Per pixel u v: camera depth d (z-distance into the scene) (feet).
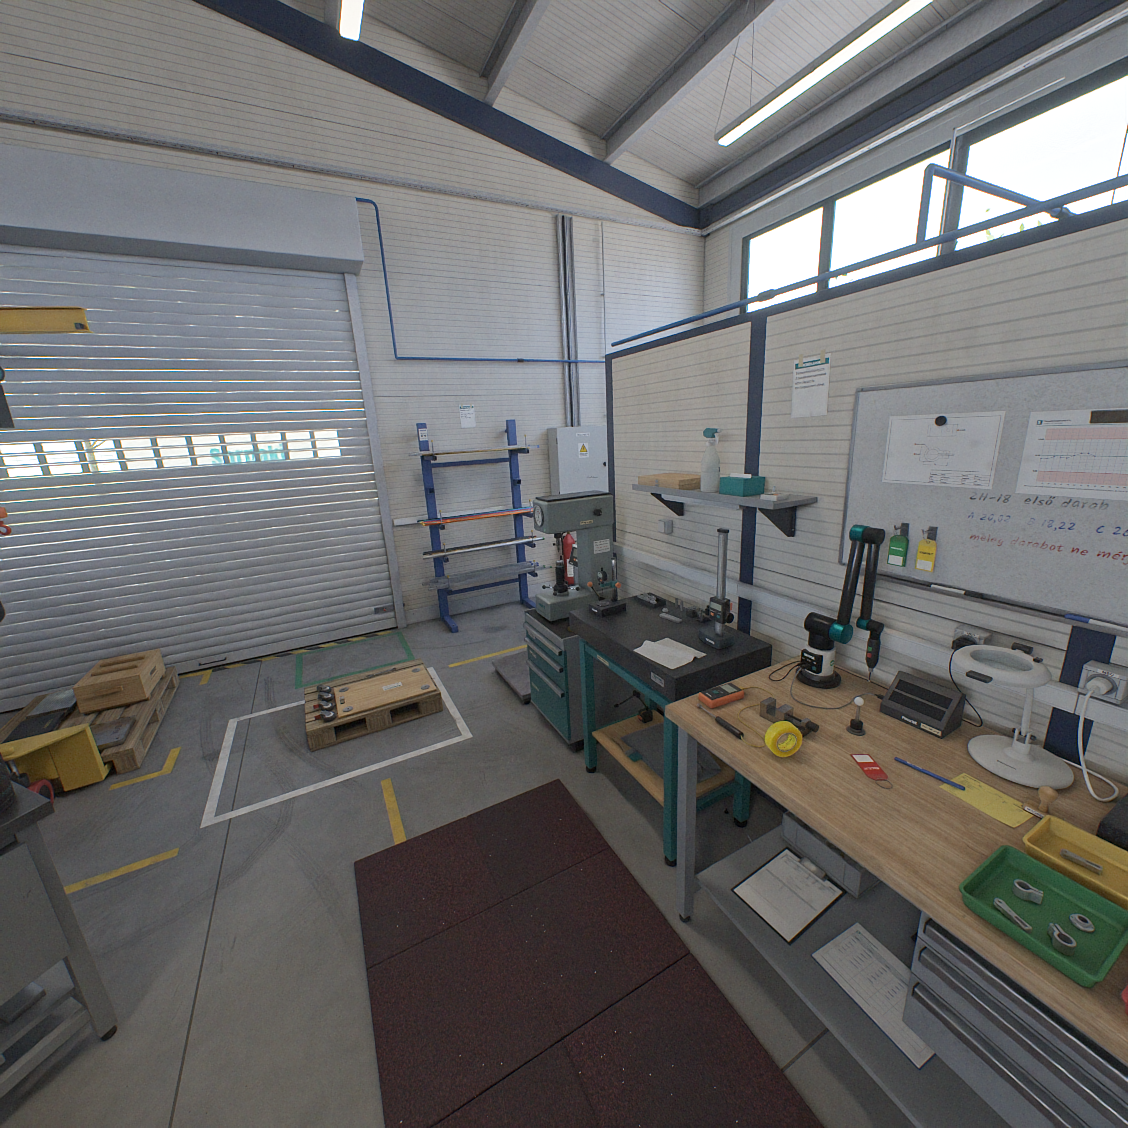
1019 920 2.810
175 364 11.558
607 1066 4.501
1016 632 4.466
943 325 4.573
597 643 7.193
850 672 5.687
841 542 5.776
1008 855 3.198
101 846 7.425
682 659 6.066
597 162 15.179
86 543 11.484
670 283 17.555
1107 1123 2.554
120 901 6.496
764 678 5.655
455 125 13.372
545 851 6.839
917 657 5.145
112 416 11.250
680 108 13.744
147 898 6.518
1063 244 3.798
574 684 8.626
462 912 6.028
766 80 12.483
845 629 5.152
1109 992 2.477
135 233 9.974
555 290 15.643
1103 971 2.469
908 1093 3.785
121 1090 4.567
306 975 5.470
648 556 9.125
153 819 7.914
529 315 15.417
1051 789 3.479
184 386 11.719
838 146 12.826
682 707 5.164
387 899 6.251
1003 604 4.355
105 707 10.367
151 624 12.393
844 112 12.703
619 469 9.732
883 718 4.797
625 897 6.109
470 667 12.518
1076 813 3.567
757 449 6.683
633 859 6.716
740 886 5.526
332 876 6.701
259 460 12.737
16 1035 4.435
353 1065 4.660
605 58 12.409
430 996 5.141
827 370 5.626
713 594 7.930
